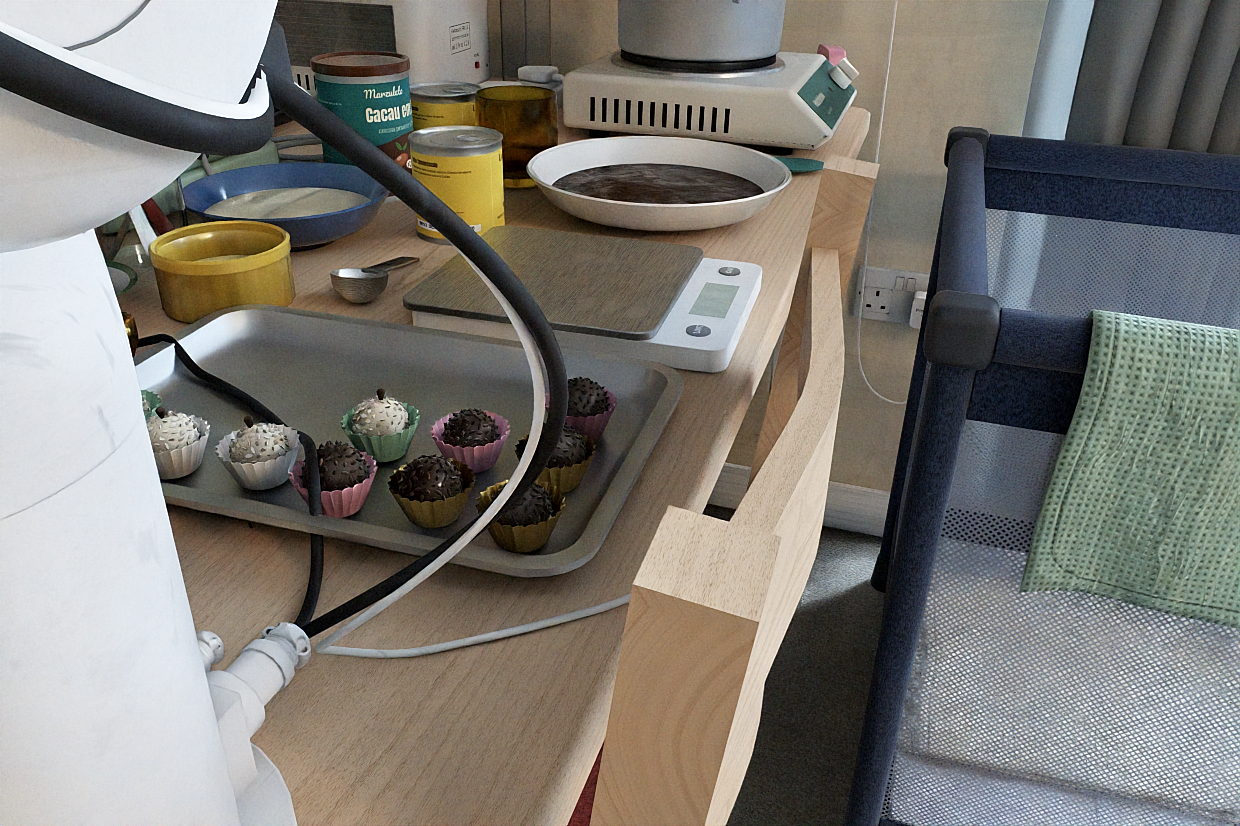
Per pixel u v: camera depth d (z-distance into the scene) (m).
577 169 0.941
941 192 1.453
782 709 1.374
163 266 0.634
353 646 0.385
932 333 0.745
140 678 0.229
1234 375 0.684
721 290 0.680
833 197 0.530
